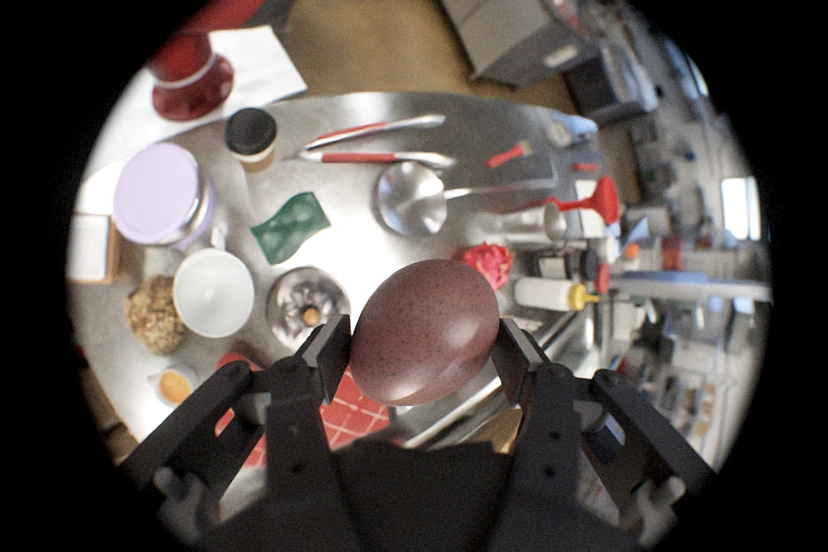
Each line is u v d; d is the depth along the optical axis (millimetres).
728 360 2130
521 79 1547
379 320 87
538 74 1473
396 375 84
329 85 1085
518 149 561
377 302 92
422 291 85
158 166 174
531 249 614
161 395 210
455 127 471
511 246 571
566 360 782
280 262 309
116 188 146
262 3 132
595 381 60
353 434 358
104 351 184
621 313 924
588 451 57
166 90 239
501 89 1758
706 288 450
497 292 555
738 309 2003
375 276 409
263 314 323
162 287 227
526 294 548
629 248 934
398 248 426
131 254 210
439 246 467
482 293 89
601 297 884
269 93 400
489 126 521
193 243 263
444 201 451
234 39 323
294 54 951
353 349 97
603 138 3069
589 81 2098
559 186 686
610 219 494
